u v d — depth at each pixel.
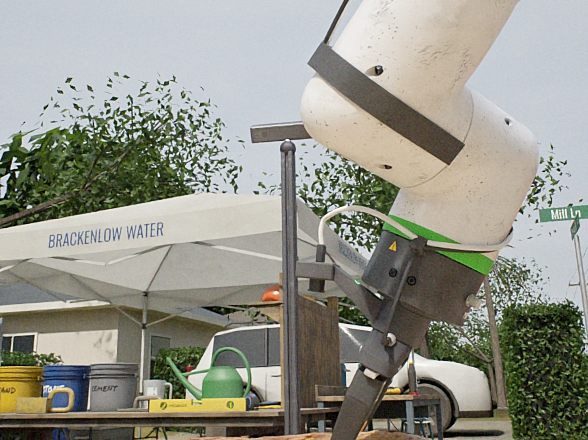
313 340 4.997
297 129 1.094
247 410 2.659
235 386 3.171
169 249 7.414
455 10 0.461
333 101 0.494
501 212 0.557
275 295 4.762
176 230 4.798
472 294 0.568
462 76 0.493
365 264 6.451
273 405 4.652
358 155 0.516
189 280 7.927
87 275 7.173
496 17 0.475
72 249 5.078
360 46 0.486
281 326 4.581
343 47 0.498
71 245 5.090
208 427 2.594
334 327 5.604
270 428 3.008
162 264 7.755
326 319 5.396
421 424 5.514
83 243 5.056
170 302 8.166
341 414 0.552
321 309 5.288
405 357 0.576
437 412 5.316
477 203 0.549
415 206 0.567
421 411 4.898
